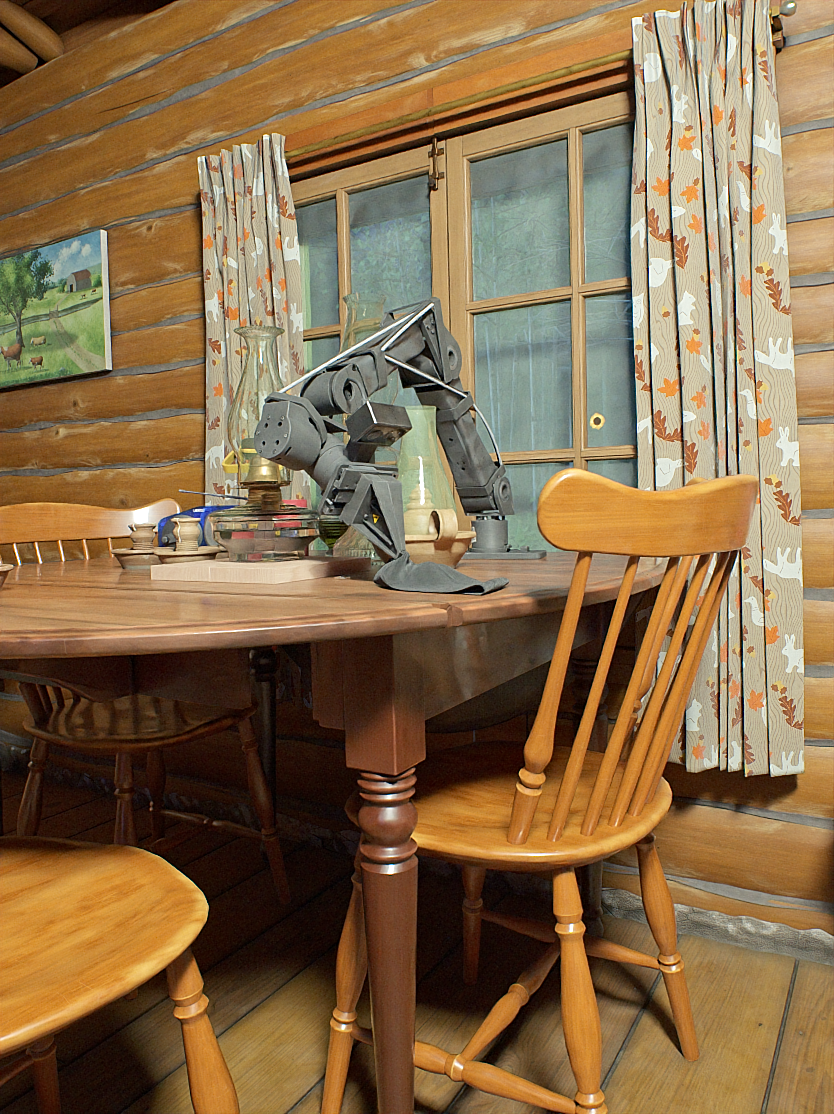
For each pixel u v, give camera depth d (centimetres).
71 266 232.1
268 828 171.3
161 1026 132.0
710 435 141.2
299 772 204.3
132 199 220.9
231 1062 122.9
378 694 87.1
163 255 216.5
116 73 222.2
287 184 183.1
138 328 224.1
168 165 214.3
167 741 144.9
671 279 142.5
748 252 135.9
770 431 135.7
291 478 192.7
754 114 131.3
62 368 237.0
